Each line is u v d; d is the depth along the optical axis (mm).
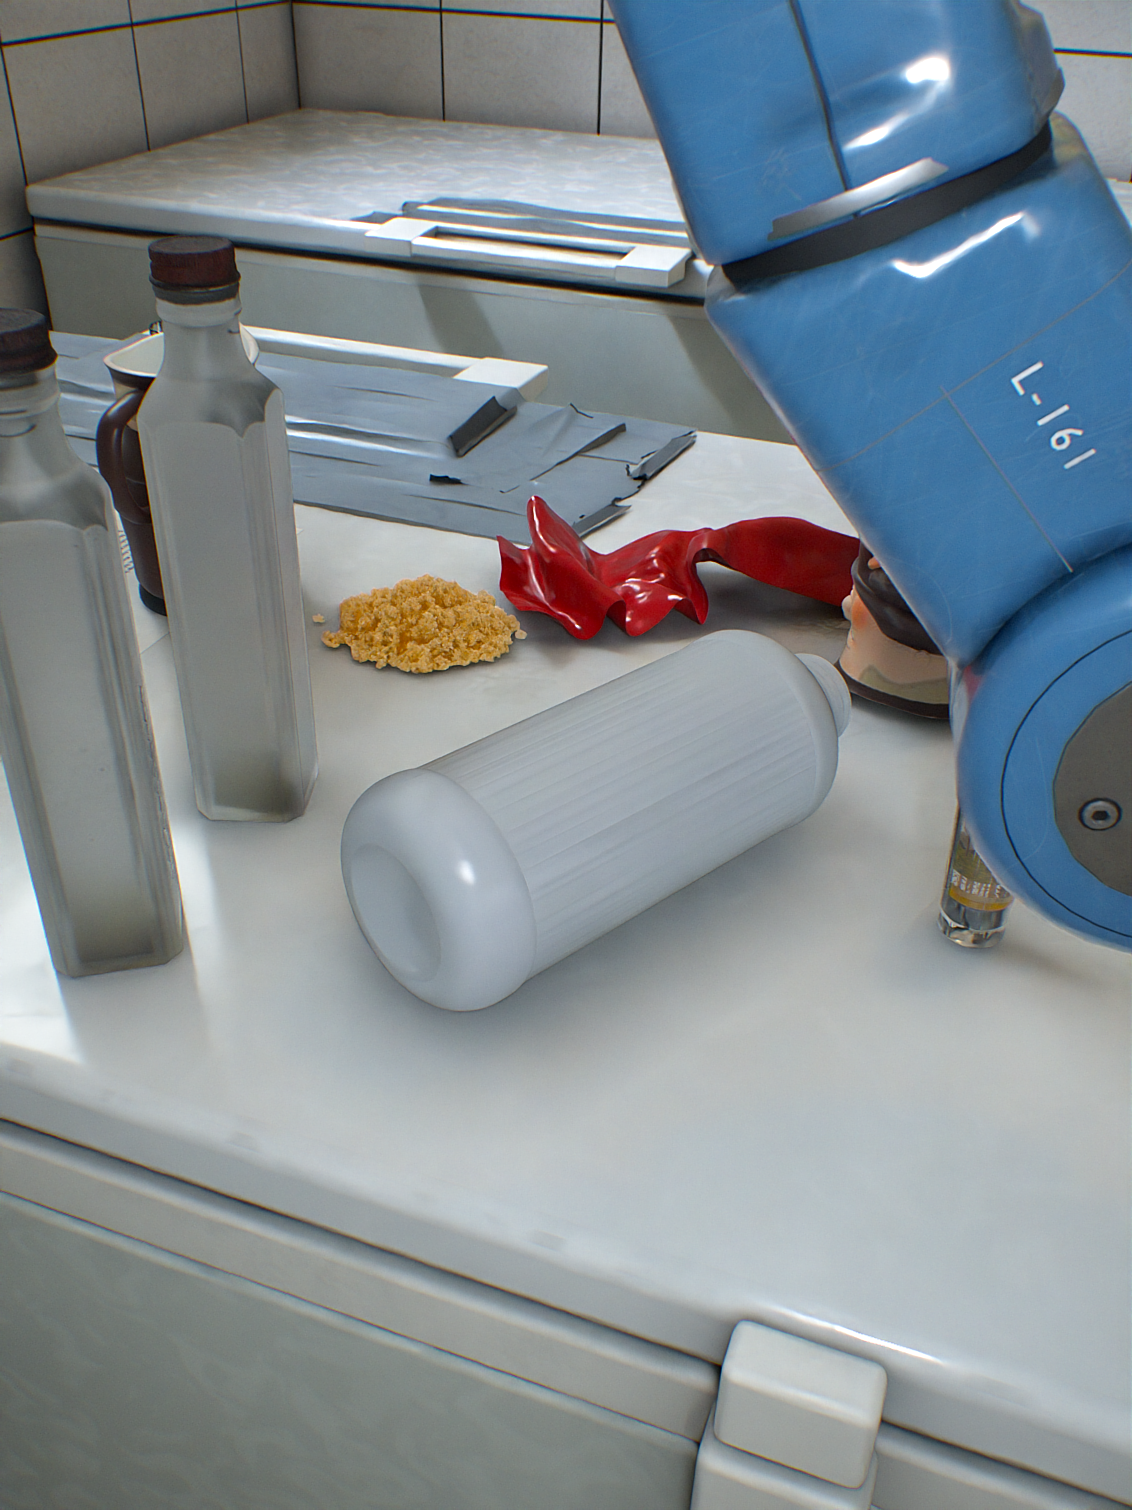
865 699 673
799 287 277
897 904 542
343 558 792
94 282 1643
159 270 463
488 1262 423
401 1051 470
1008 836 324
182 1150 450
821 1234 412
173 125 1886
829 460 298
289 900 536
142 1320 521
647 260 1352
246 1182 447
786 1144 440
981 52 252
